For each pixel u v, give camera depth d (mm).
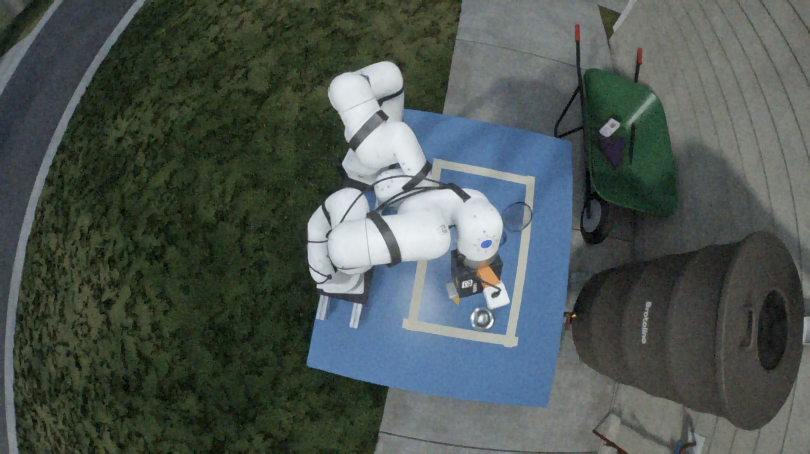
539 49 2079
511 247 987
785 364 358
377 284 983
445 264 987
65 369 1609
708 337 473
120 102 2269
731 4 690
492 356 906
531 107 1943
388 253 447
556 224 997
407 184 561
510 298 948
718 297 477
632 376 784
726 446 562
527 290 950
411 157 535
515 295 949
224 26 2381
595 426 1417
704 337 486
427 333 937
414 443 1479
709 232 1002
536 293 946
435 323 943
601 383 1483
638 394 1238
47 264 1888
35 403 1500
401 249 446
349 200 545
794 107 481
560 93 1966
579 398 1475
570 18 2178
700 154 1093
